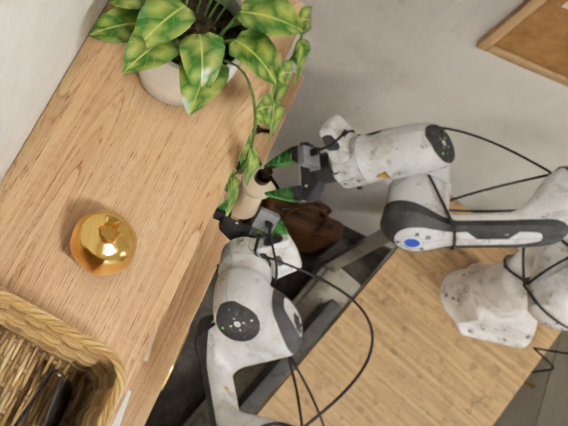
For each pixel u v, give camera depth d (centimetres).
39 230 95.6
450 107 189.1
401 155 125.1
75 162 99.0
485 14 159.2
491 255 184.7
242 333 119.1
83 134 100.5
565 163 185.4
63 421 86.7
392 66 187.1
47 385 88.1
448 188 128.8
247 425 112.0
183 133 100.6
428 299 180.6
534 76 166.8
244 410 229.2
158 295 92.7
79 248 88.9
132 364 89.6
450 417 170.8
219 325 120.5
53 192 97.4
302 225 255.9
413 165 124.8
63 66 100.1
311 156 134.2
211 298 266.7
